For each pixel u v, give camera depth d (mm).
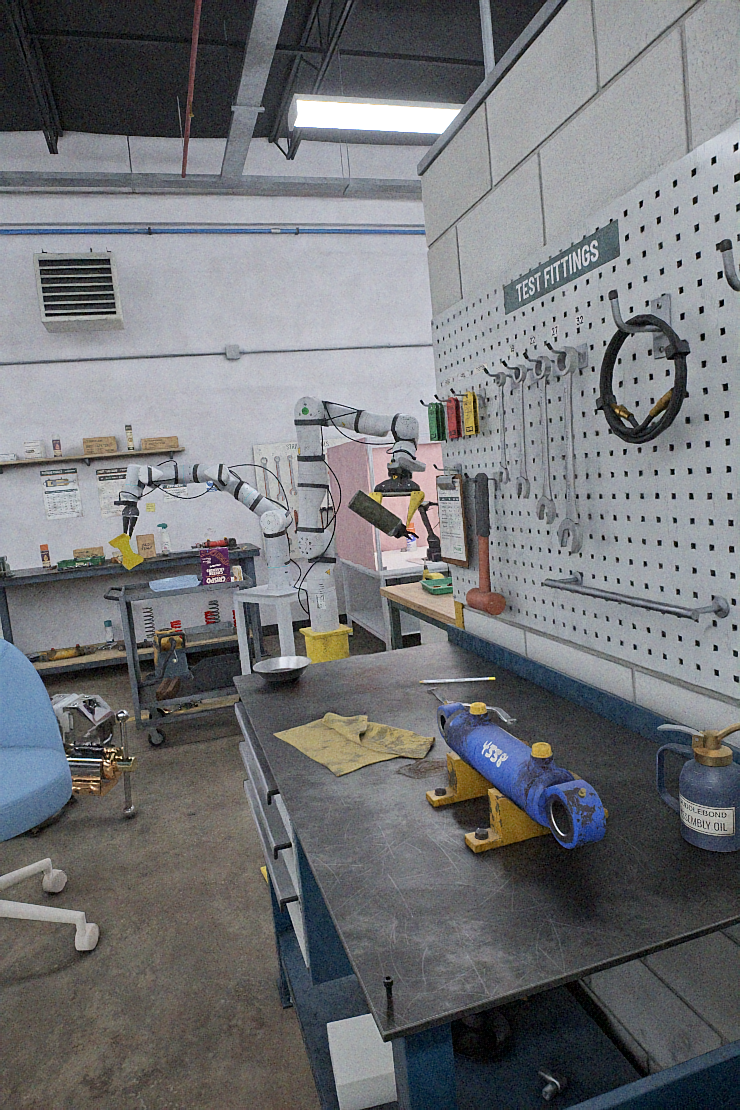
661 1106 587
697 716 1127
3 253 5717
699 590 1059
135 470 3847
